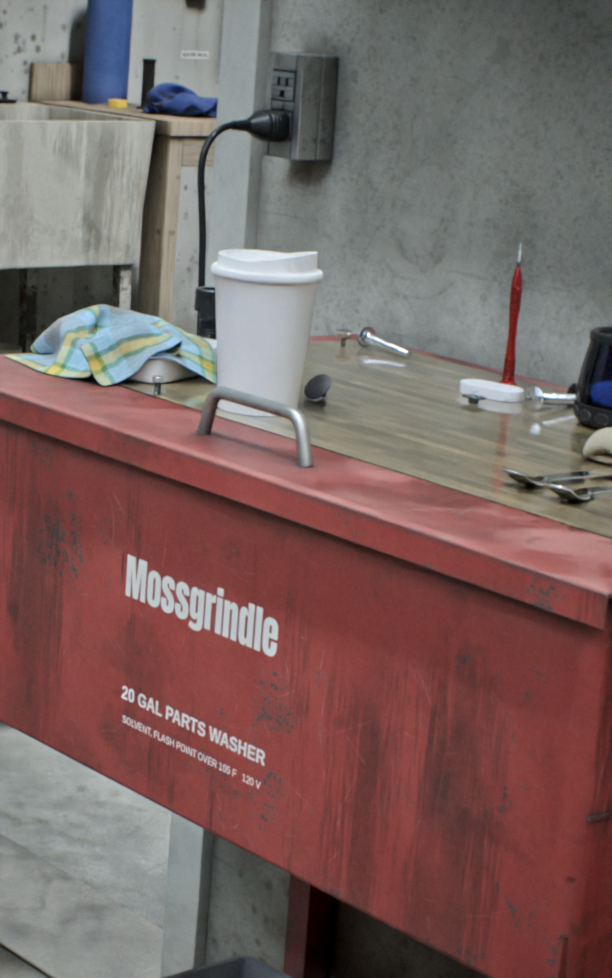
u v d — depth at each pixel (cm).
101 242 523.0
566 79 206.5
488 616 149.6
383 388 201.3
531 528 154.3
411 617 155.5
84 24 570.9
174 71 590.3
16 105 551.7
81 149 512.2
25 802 350.6
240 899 257.8
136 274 598.6
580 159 206.3
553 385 209.2
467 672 151.7
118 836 339.4
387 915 160.5
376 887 161.1
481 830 152.1
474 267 218.6
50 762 368.5
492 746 150.5
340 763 162.9
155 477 176.7
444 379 207.7
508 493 163.8
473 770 152.2
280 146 232.0
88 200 517.4
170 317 536.0
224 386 186.3
